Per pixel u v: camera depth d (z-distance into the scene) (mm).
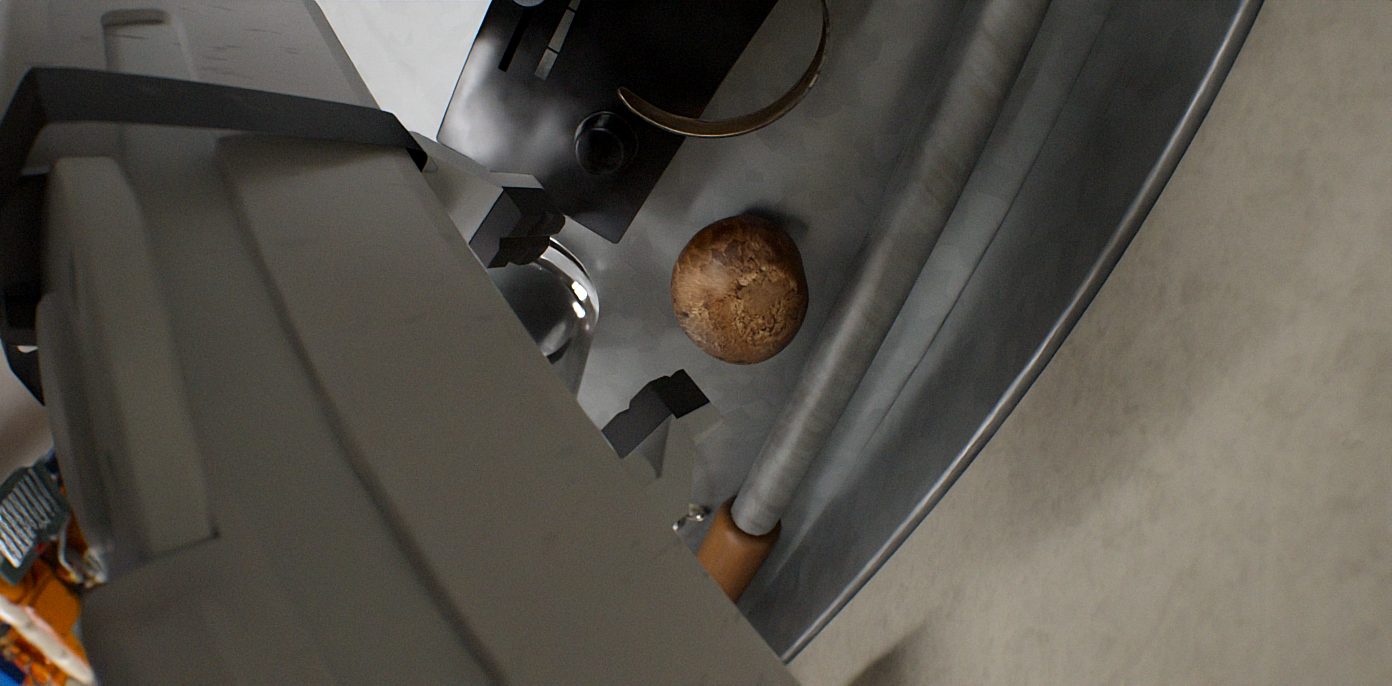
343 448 65
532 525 73
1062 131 173
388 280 84
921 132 173
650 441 124
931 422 214
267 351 65
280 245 74
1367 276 68
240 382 60
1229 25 104
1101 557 116
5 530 971
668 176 210
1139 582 102
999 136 186
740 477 294
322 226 81
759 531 274
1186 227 116
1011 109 180
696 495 306
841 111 189
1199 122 117
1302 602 65
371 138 99
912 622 186
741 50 158
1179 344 111
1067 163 167
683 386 134
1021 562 143
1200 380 103
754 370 255
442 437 73
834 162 200
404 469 66
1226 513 87
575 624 67
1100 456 127
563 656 63
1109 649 102
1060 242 162
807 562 294
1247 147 100
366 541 60
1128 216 134
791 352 247
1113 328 135
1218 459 92
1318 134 81
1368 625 52
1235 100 105
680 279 200
